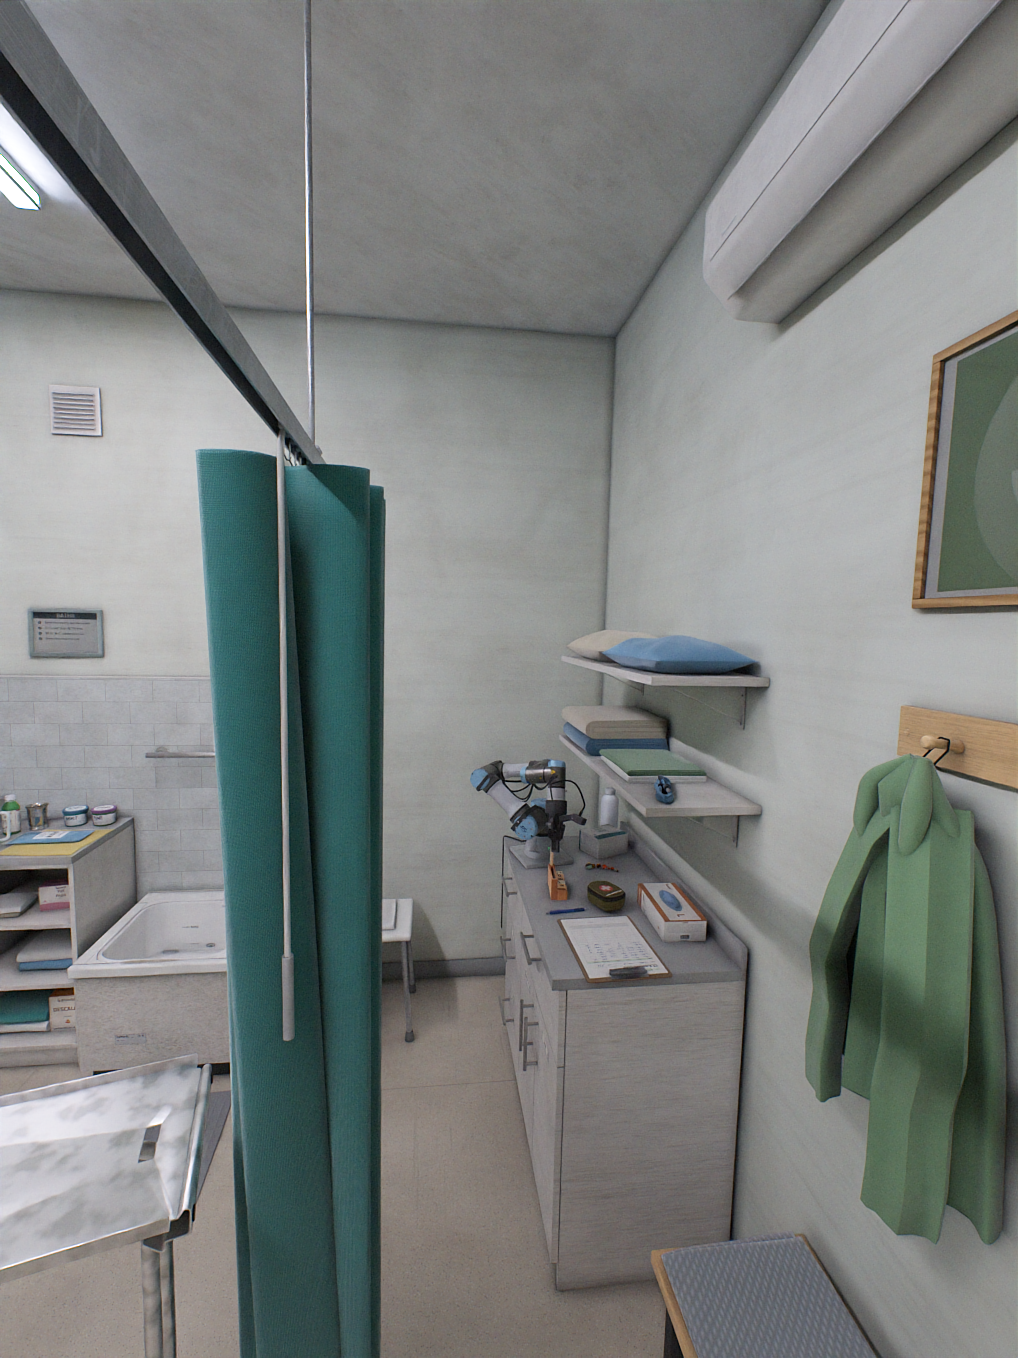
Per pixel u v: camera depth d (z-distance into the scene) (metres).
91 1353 1.402
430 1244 1.664
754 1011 1.516
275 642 0.882
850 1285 1.164
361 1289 1.077
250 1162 0.963
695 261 1.898
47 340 2.463
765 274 1.258
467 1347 1.428
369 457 2.657
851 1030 0.998
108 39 1.372
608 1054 1.504
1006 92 0.811
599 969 1.508
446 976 2.925
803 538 1.333
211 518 0.825
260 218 1.970
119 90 1.503
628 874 2.106
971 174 0.923
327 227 2.008
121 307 2.483
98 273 2.302
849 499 1.186
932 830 0.861
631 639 1.718
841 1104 1.194
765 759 1.476
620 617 2.622
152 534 2.583
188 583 2.619
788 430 1.393
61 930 2.500
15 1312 1.482
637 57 1.389
